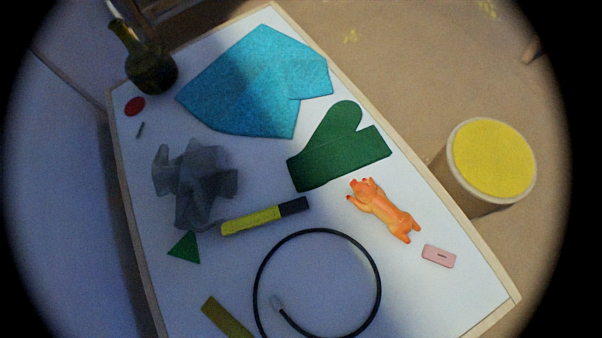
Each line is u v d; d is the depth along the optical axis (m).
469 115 1.059
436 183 0.467
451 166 0.691
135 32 1.582
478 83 1.115
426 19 1.329
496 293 0.377
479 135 0.701
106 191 0.626
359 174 0.503
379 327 0.393
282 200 0.508
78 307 0.376
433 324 0.380
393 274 0.422
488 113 1.047
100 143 0.704
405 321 0.390
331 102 0.582
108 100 0.719
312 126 0.565
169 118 0.646
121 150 0.633
